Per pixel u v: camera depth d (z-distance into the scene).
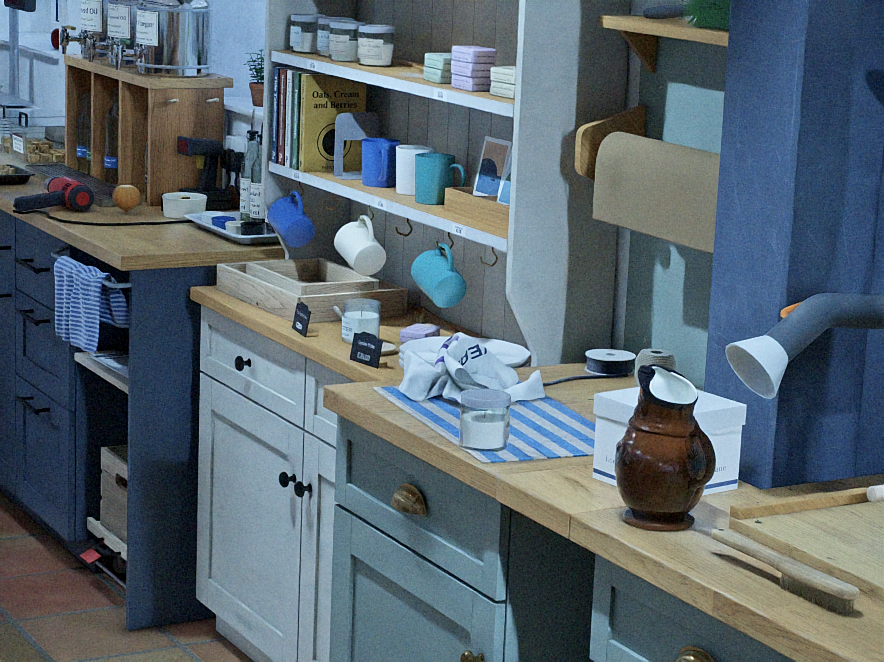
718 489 3.158
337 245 4.518
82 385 5.290
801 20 3.067
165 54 5.483
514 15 4.276
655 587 2.898
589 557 3.352
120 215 5.356
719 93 3.688
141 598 5.022
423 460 3.402
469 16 4.433
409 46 4.671
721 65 3.677
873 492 2.789
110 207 5.470
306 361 4.397
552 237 3.955
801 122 3.207
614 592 3.002
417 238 4.699
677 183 3.587
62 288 5.088
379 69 4.457
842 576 2.775
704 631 2.805
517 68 3.860
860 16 3.220
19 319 5.581
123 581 5.362
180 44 5.481
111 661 4.828
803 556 2.844
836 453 3.378
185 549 5.052
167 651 4.903
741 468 3.263
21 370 5.596
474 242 4.479
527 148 3.888
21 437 5.635
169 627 5.056
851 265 3.313
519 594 3.300
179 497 5.015
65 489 5.348
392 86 4.296
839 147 3.253
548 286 3.973
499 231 4.031
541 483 3.167
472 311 4.507
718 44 3.519
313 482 4.400
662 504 2.937
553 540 3.311
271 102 4.827
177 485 5.006
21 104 6.584
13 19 6.829
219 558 4.891
